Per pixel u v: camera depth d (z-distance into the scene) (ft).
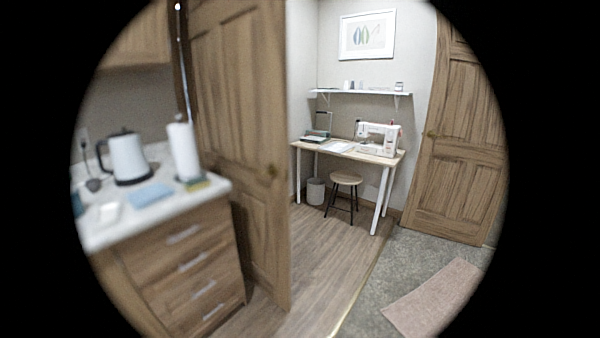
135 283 1.946
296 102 6.380
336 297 4.012
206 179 2.458
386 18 4.859
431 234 5.629
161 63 2.416
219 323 3.473
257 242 3.538
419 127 5.339
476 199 4.634
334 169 7.700
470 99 4.022
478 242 4.870
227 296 3.280
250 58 2.221
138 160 2.546
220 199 2.661
